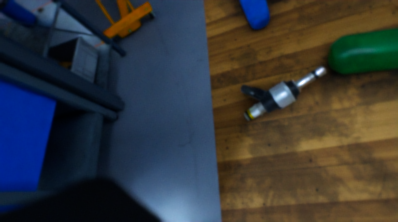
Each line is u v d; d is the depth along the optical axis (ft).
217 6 0.844
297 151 0.558
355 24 0.611
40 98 3.336
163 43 4.935
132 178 4.016
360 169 0.493
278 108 0.575
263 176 0.569
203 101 3.990
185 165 3.692
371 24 0.594
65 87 3.606
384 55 0.483
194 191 3.475
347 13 0.631
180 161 3.755
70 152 4.013
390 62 0.489
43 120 3.317
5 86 2.919
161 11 5.359
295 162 0.551
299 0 0.710
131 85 4.871
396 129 0.493
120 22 5.227
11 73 2.847
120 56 5.358
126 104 4.729
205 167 3.542
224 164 0.620
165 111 4.250
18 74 2.926
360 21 0.609
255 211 0.548
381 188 0.468
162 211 3.568
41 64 3.127
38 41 3.513
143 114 4.443
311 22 0.666
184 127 3.958
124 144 4.367
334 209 0.487
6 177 2.739
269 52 0.687
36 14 3.906
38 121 3.243
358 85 0.555
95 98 4.068
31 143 3.094
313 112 0.575
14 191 2.639
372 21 0.596
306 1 0.698
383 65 0.498
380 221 0.450
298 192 0.525
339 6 0.648
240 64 0.714
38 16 3.844
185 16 4.960
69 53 4.967
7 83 2.949
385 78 0.536
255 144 0.606
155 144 4.076
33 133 3.144
